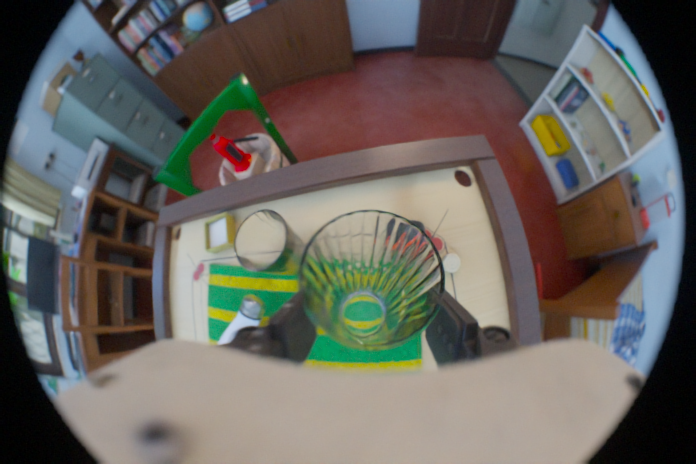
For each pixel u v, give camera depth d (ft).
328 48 3.795
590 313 0.847
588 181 2.073
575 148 2.260
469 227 0.936
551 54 3.193
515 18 2.424
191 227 1.247
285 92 4.730
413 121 3.740
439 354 0.208
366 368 0.803
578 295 1.291
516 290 0.726
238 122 4.699
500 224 0.840
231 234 1.101
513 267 0.764
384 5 3.226
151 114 3.399
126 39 1.509
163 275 1.103
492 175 0.922
